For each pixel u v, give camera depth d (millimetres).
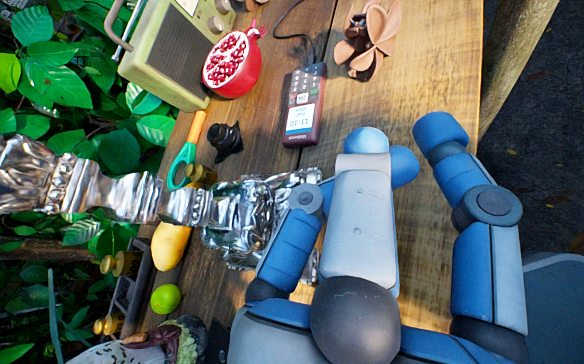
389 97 212
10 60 539
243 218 166
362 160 81
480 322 69
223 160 319
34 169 77
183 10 322
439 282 154
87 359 168
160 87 322
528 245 652
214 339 202
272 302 63
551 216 640
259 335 52
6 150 70
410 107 199
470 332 69
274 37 338
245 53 274
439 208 167
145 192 113
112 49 790
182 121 419
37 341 1039
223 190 185
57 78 604
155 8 292
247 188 173
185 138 395
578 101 669
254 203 168
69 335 947
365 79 227
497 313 67
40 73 574
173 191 132
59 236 967
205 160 343
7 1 2441
